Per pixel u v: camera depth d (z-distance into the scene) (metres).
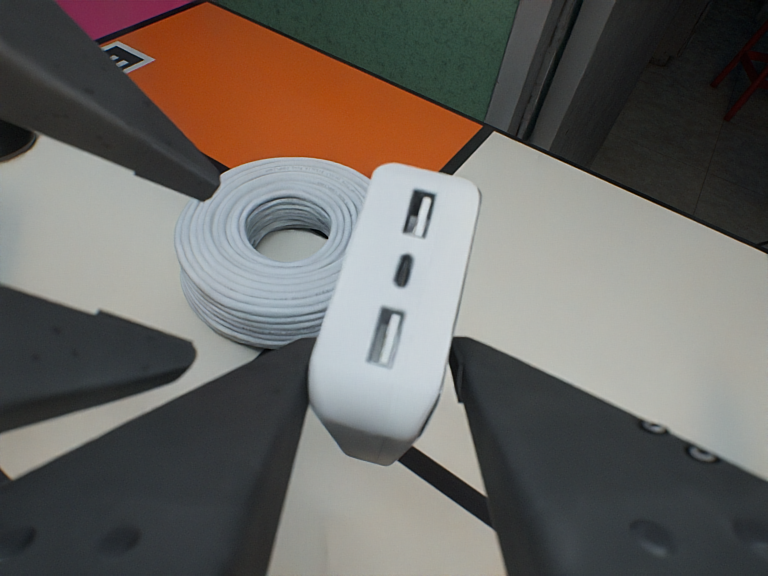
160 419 0.079
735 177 2.017
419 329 0.098
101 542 0.052
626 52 0.920
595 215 0.464
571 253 0.429
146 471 0.064
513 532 0.064
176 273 0.375
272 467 0.072
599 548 0.052
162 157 0.110
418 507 0.287
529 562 0.057
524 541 0.059
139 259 0.380
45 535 0.053
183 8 0.643
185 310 0.356
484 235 0.433
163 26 0.608
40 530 0.054
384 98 0.555
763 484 0.062
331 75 0.575
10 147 0.429
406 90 0.570
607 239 0.445
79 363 0.070
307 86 0.555
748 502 0.058
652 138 2.139
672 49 2.489
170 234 0.399
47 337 0.069
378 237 0.107
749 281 0.429
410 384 0.093
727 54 2.747
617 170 1.969
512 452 0.070
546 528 0.056
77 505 0.058
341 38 0.738
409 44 0.680
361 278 0.102
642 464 0.066
